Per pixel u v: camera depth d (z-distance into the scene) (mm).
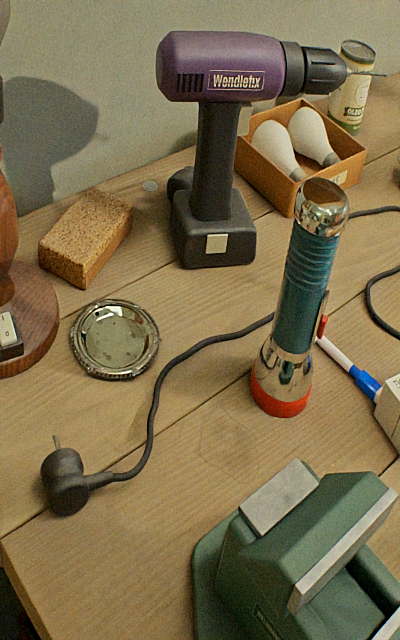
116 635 467
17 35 646
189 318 693
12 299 624
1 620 1030
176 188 794
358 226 848
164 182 846
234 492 564
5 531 506
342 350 696
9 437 564
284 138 854
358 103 972
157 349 650
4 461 548
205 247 728
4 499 524
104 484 530
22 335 614
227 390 638
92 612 475
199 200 717
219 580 472
